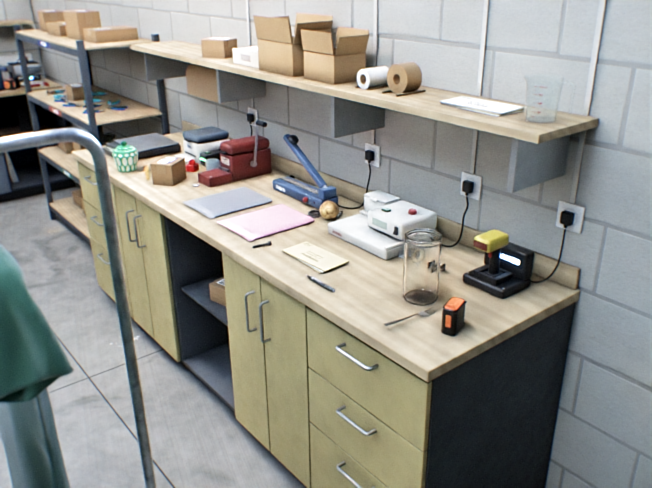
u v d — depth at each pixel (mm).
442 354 1675
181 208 2679
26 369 1027
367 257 2221
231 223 2480
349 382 1934
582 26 1772
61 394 3013
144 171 3140
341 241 2348
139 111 4028
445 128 2257
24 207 5307
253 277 2245
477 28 2043
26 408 1124
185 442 2703
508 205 2127
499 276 1967
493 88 2055
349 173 2743
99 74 4763
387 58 2391
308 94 2826
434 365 1631
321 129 2817
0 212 5208
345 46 2277
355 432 1980
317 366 2057
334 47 2484
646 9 1629
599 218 1880
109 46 3662
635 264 1829
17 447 1188
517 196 2091
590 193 1882
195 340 3076
